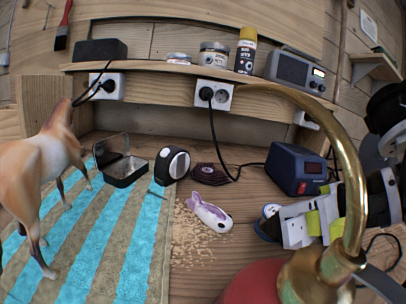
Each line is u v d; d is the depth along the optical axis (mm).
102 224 162
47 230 120
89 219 162
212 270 138
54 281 74
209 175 317
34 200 72
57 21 313
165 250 150
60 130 125
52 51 357
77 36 360
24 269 65
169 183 269
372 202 79
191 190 277
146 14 374
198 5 379
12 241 80
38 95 180
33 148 77
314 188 290
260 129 599
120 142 296
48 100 211
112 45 320
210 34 448
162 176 255
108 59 332
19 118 152
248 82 364
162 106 530
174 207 228
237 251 165
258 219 220
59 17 308
